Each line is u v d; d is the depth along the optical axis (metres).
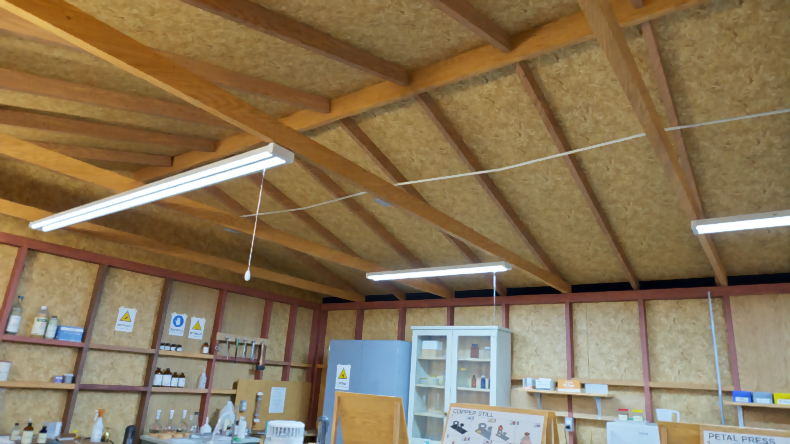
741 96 2.505
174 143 3.606
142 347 4.498
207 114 3.151
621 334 4.224
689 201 2.218
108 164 4.296
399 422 2.484
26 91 2.356
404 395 4.825
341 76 2.832
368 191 2.366
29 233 3.898
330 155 2.155
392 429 2.514
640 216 3.518
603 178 3.271
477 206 3.878
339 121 3.254
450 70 2.686
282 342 5.798
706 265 3.841
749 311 3.669
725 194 3.131
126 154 3.924
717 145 2.811
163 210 4.829
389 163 3.628
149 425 4.455
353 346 5.182
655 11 2.097
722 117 2.642
